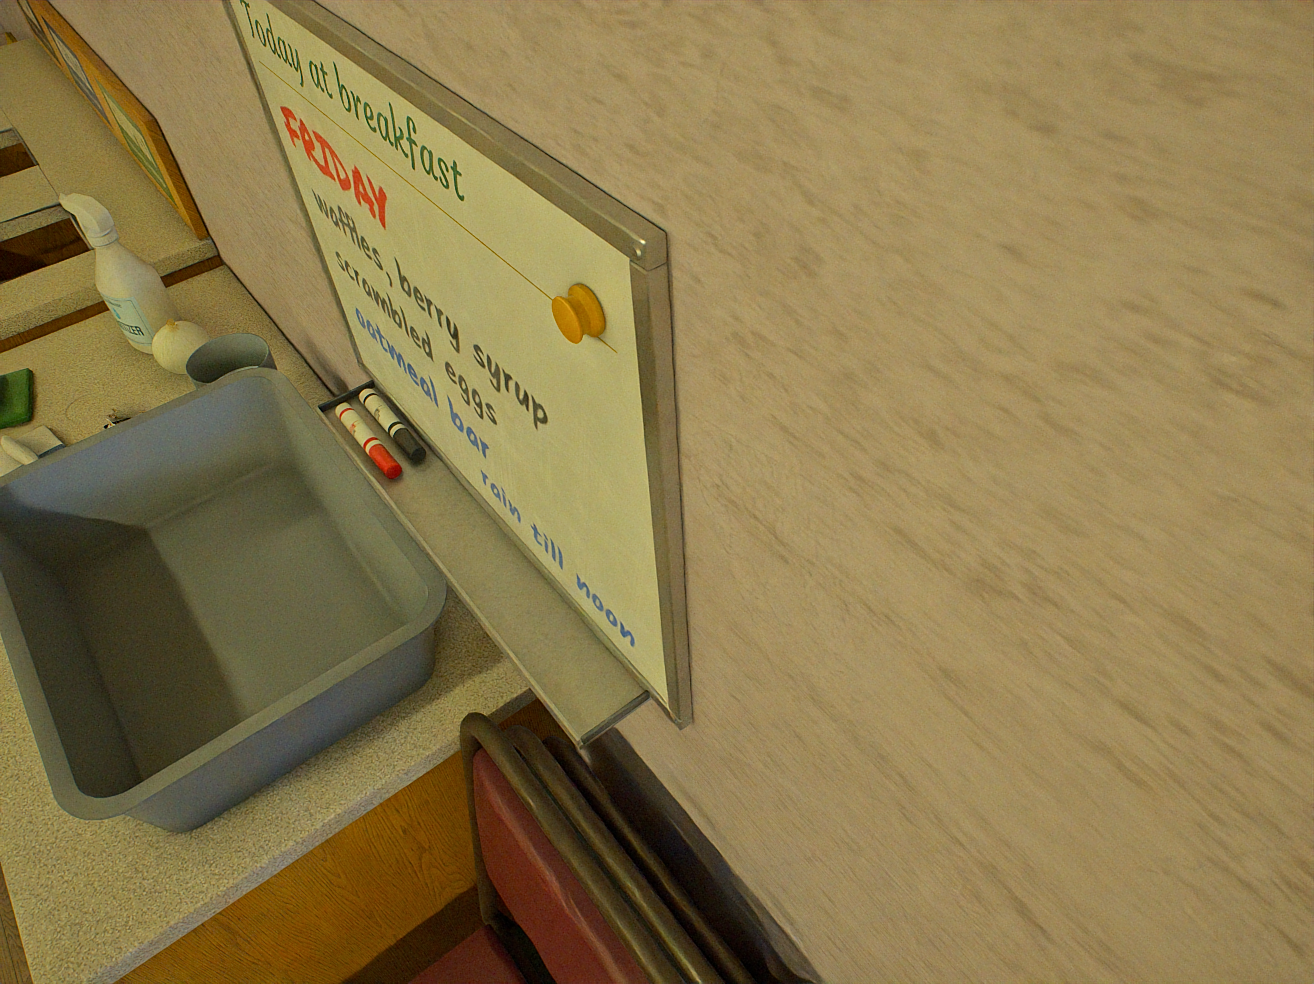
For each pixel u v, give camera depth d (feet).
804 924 2.542
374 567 3.745
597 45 1.287
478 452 2.751
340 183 2.534
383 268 2.606
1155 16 0.686
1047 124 0.799
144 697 3.455
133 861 3.043
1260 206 0.692
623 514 2.011
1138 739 1.087
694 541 1.862
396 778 3.208
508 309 1.967
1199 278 0.757
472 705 3.371
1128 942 1.310
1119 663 1.050
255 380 4.007
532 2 1.369
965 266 0.949
